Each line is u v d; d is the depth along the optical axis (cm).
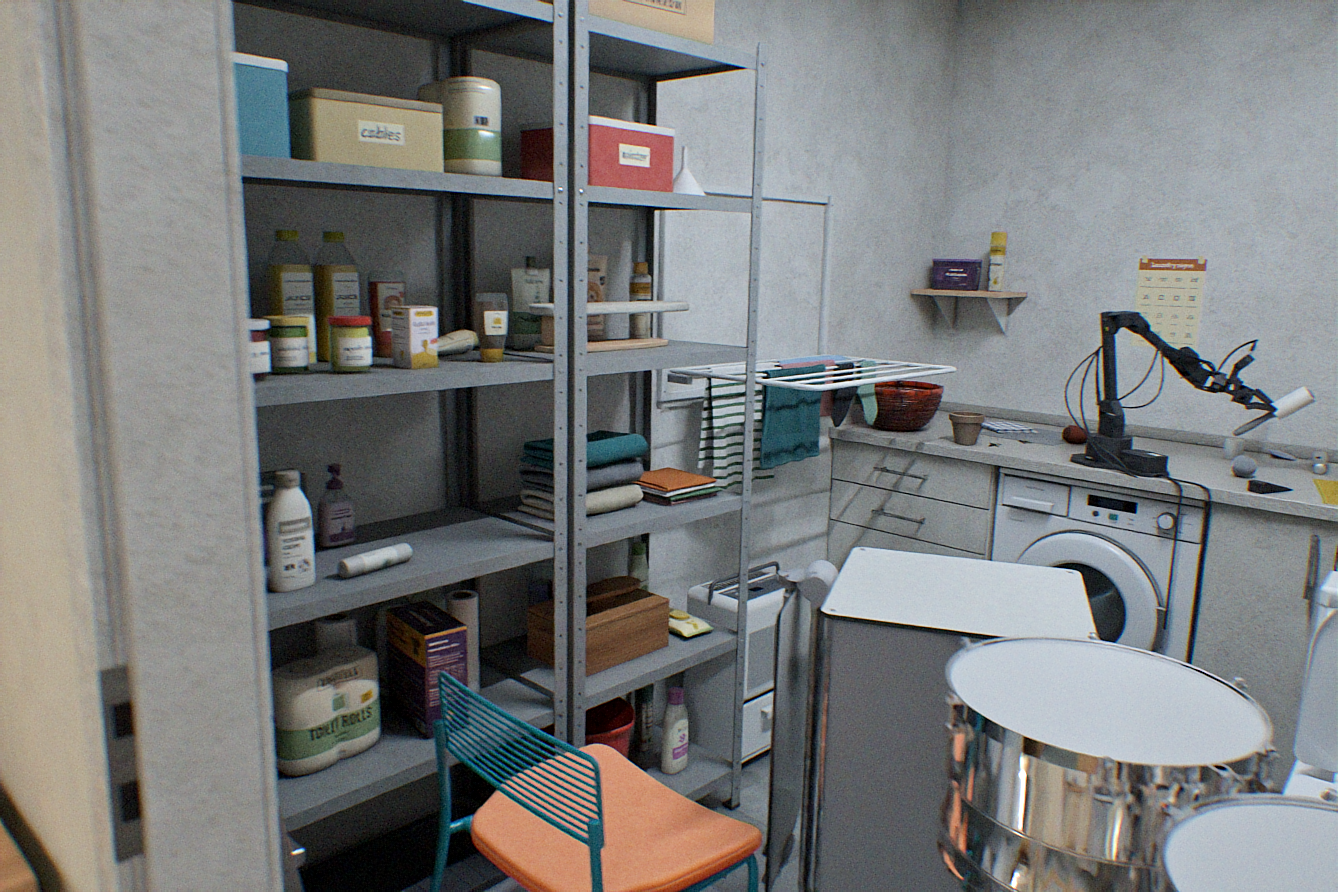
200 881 96.2
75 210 81.5
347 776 186.7
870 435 337.6
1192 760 113.9
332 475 202.2
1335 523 248.1
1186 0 317.2
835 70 322.8
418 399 227.9
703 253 290.0
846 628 172.7
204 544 91.7
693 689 293.8
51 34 78.5
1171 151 325.5
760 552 331.1
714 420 284.7
